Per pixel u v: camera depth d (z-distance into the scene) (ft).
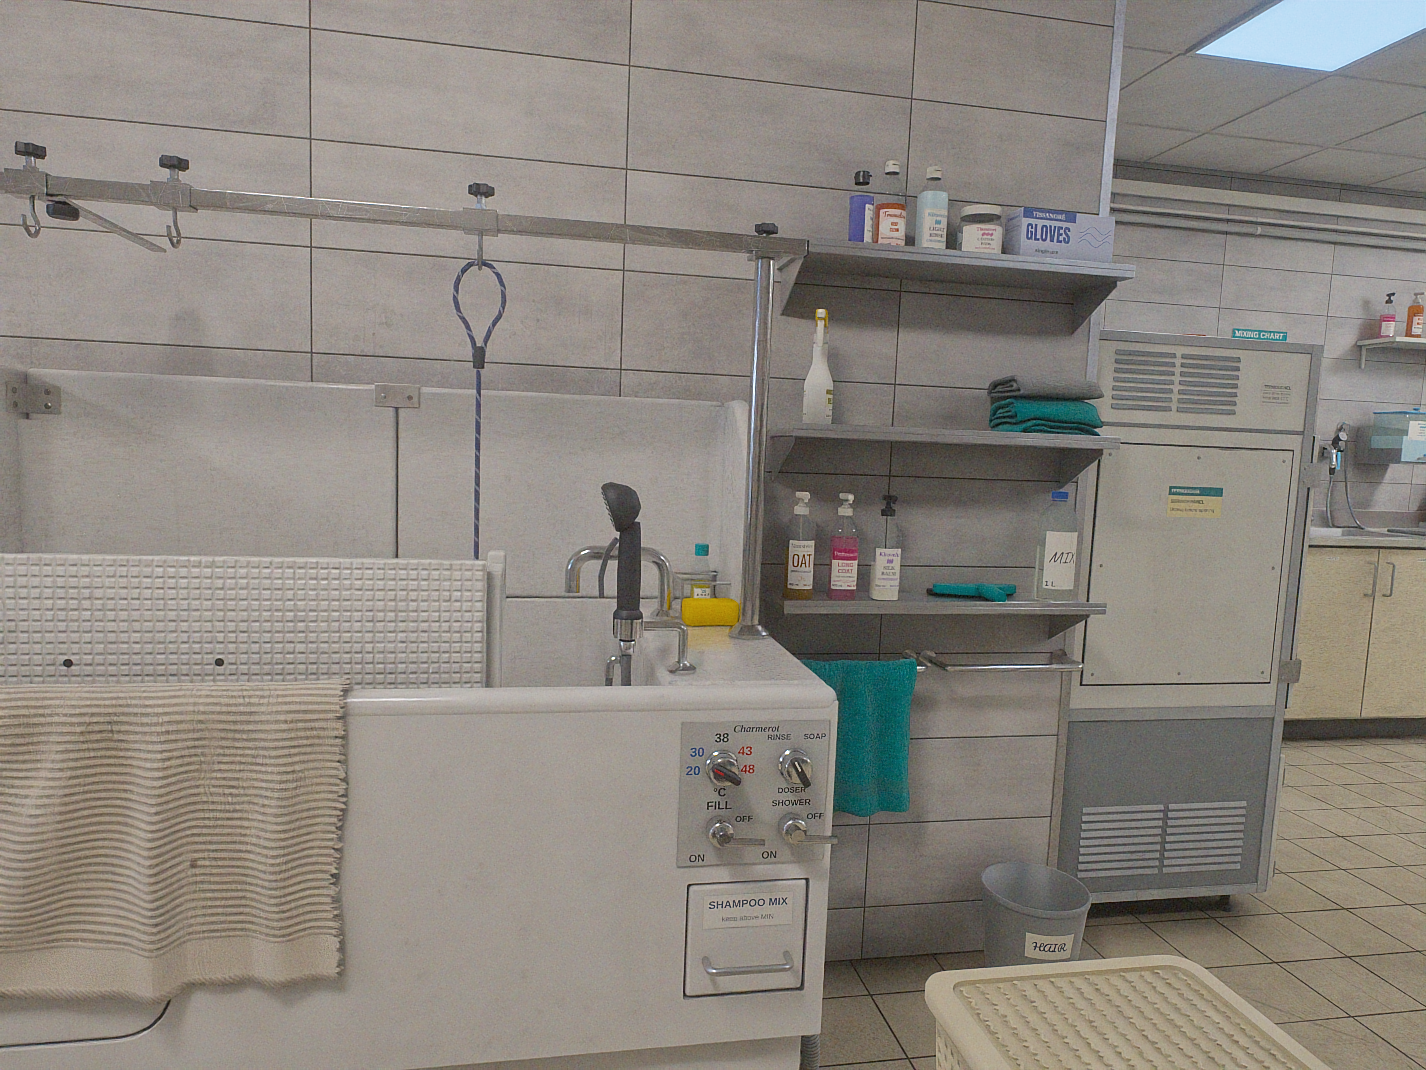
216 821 3.393
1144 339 6.917
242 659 3.670
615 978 3.763
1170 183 13.508
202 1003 3.465
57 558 3.510
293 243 5.581
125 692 3.311
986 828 6.897
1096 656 7.125
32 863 3.221
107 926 3.340
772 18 5.971
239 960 3.457
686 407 5.777
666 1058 3.921
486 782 3.578
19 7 5.188
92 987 3.334
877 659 6.586
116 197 4.044
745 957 3.858
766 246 4.603
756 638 4.742
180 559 3.592
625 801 3.691
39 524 5.161
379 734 3.482
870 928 6.804
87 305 5.410
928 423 6.468
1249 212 13.799
